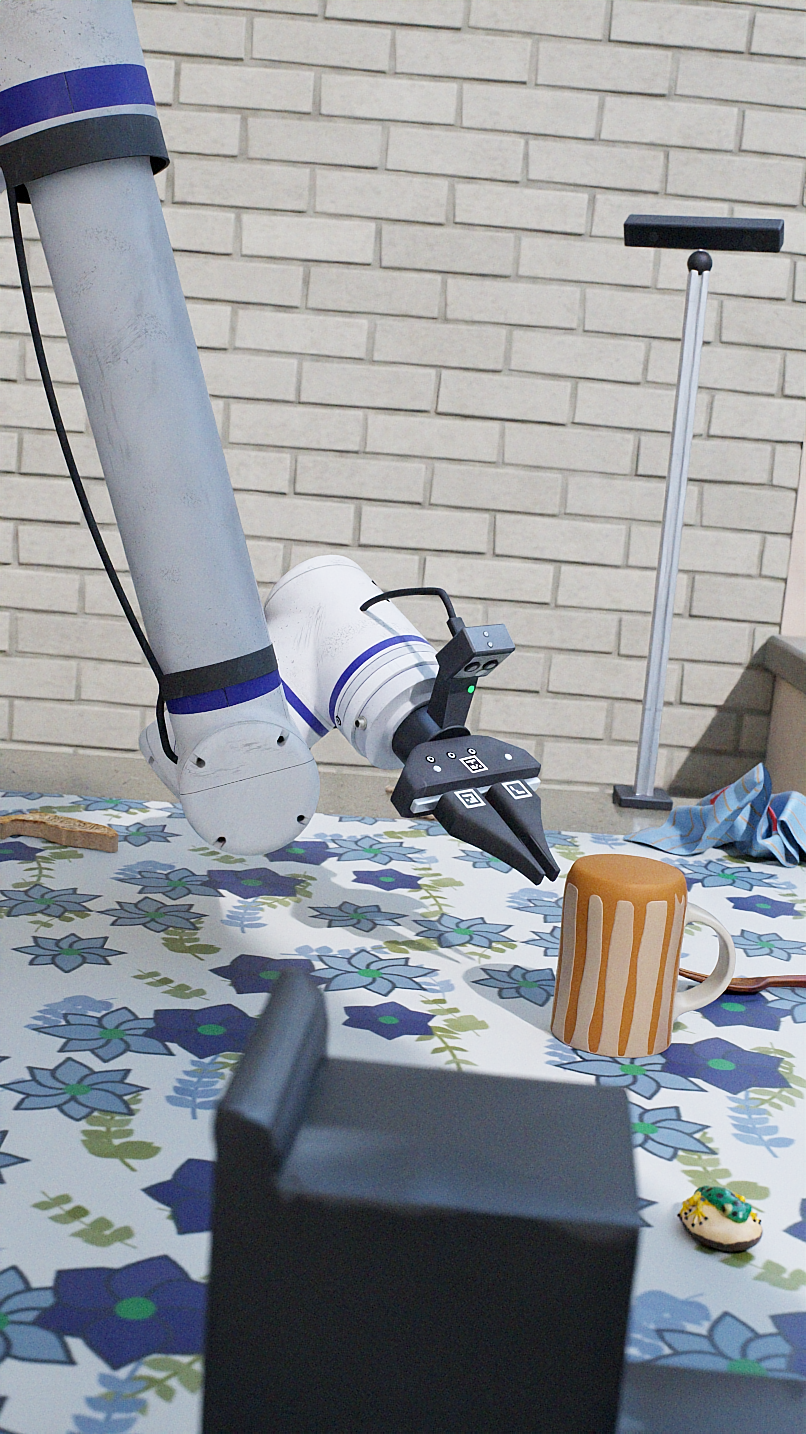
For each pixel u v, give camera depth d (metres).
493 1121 0.476
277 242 2.585
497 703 2.734
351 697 1.246
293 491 2.665
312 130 2.553
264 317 2.609
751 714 2.746
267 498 2.664
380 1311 0.434
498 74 2.539
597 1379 0.433
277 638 1.290
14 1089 0.965
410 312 2.608
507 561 2.691
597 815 1.774
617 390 2.636
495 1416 0.437
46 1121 0.926
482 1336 0.433
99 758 1.856
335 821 1.654
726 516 2.678
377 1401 0.440
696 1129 0.985
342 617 1.276
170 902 1.347
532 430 2.648
